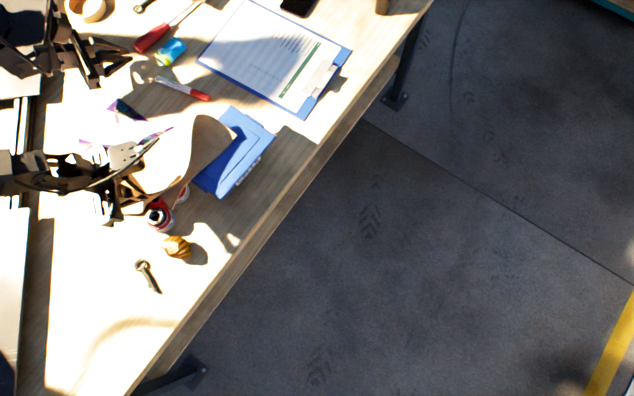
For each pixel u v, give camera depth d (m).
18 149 0.874
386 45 0.981
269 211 0.880
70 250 0.840
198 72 0.962
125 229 0.853
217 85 0.952
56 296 0.813
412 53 1.481
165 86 0.952
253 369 1.512
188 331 1.307
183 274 0.824
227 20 1.005
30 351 0.783
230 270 1.363
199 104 0.937
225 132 0.815
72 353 0.782
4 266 0.795
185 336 1.303
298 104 0.931
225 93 0.945
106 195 0.676
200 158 0.807
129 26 1.002
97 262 0.833
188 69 0.965
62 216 0.862
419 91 1.849
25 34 0.953
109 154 0.636
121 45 0.986
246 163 0.812
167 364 1.279
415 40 1.409
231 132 0.814
